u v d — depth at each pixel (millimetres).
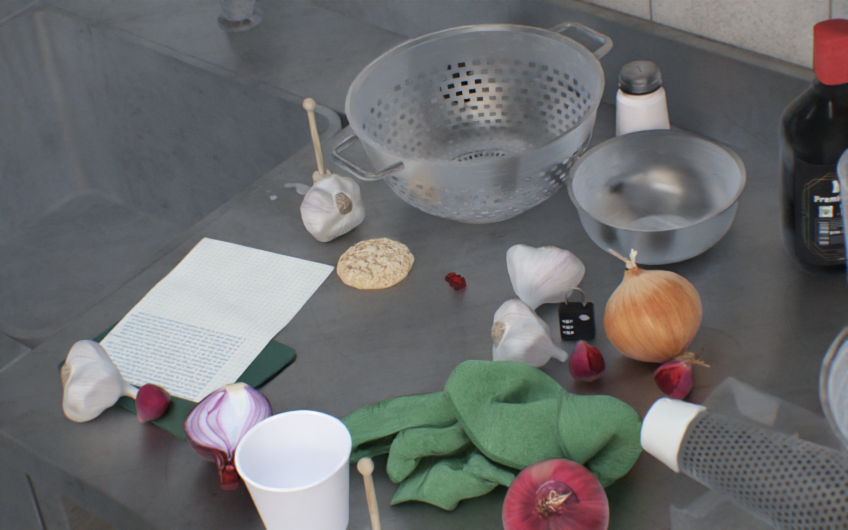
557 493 1380
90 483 1560
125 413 1626
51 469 1594
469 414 1494
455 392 1505
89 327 1731
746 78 1784
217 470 1553
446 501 1472
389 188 1855
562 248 1742
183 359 1670
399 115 1862
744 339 1607
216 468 1556
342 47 2089
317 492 1418
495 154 1858
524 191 1714
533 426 1465
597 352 1576
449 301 1698
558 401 1481
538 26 1939
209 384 1638
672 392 1543
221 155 2152
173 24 2178
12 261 2281
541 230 1768
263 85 2044
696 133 1745
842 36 1551
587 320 1616
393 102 1983
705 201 1747
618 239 1658
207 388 1634
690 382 1543
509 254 1670
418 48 1860
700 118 1852
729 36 1796
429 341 1656
